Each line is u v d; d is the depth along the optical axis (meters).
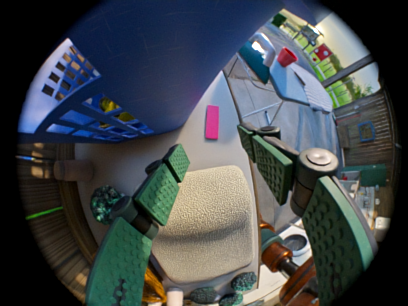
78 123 0.055
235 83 1.340
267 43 0.228
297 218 1.326
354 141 1.638
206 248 0.176
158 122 0.143
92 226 0.163
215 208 0.174
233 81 1.337
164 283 0.185
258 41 1.745
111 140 0.157
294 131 1.508
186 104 0.119
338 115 2.113
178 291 0.174
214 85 0.271
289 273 0.296
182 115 0.158
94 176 0.185
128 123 0.111
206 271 0.167
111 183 0.197
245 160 0.268
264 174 0.055
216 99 0.268
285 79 0.380
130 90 0.054
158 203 0.054
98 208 0.133
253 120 1.331
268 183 0.052
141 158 0.219
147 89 0.060
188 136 0.245
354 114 1.382
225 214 0.173
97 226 0.169
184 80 0.066
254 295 0.398
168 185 0.067
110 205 0.156
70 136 0.063
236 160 0.263
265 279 0.545
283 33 2.833
